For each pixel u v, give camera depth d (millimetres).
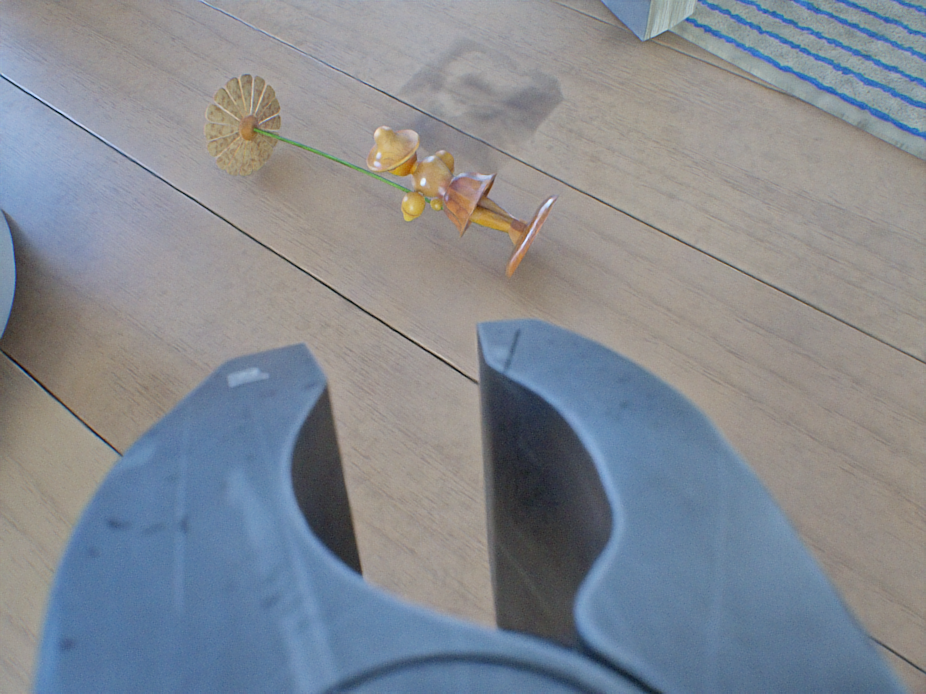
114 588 64
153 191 374
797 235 330
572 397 91
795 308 312
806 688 52
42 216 371
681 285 322
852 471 275
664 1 379
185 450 86
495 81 395
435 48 412
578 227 342
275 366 114
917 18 389
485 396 119
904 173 343
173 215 365
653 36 397
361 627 59
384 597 62
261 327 328
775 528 67
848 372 295
